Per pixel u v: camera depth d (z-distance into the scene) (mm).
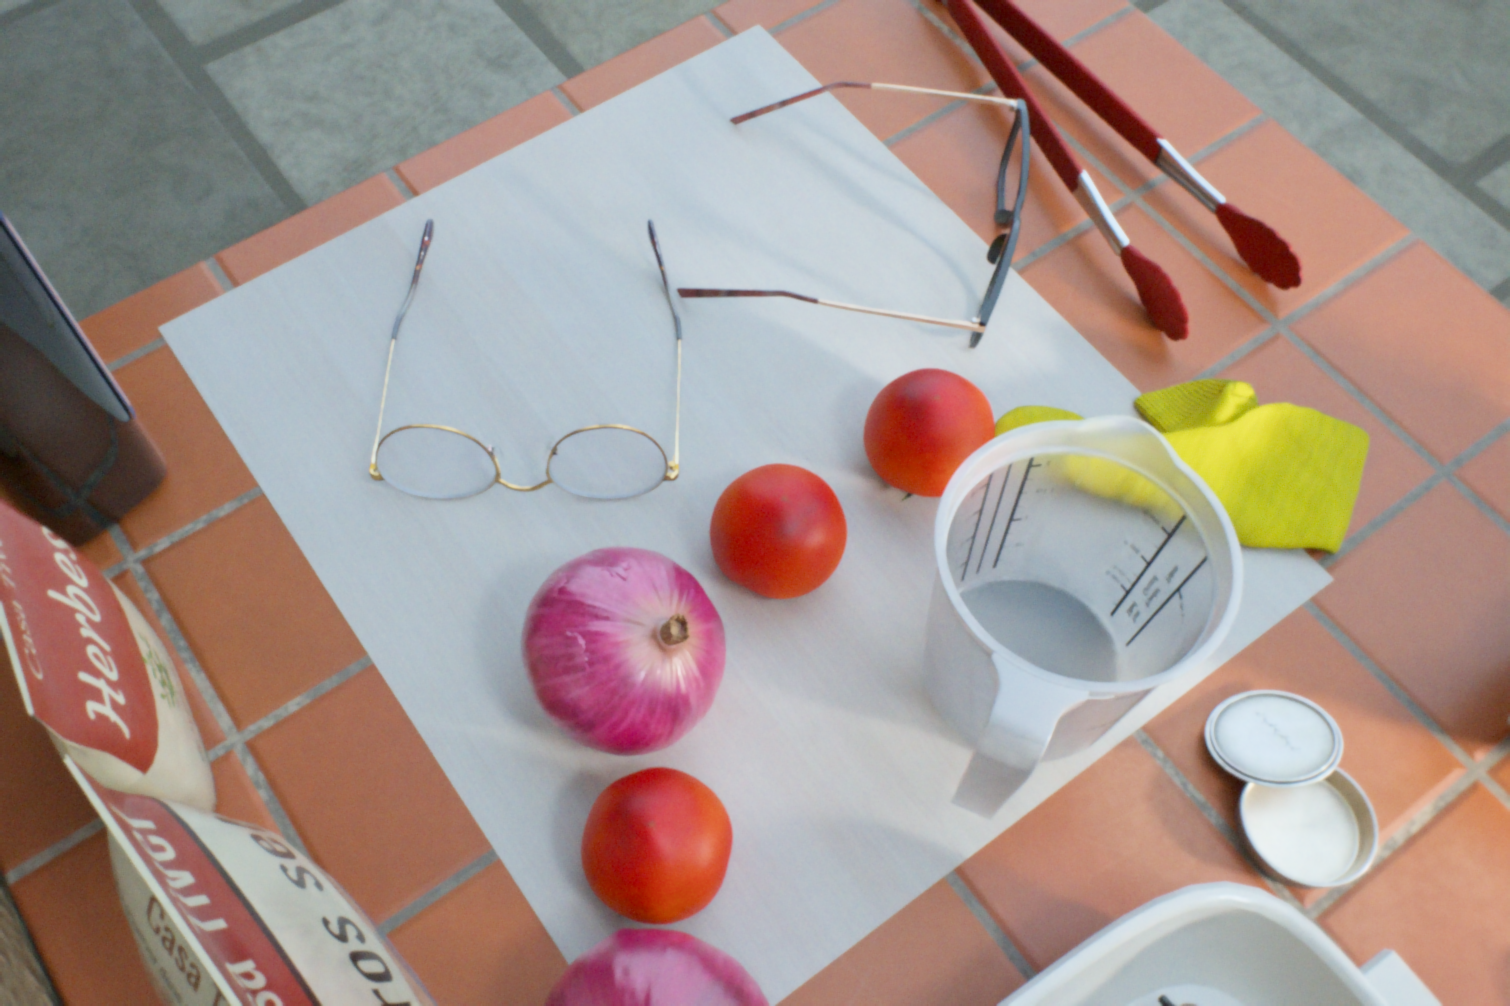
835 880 526
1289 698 556
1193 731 557
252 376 637
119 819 353
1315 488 599
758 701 561
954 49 743
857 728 556
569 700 501
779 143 709
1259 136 714
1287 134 715
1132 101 726
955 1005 505
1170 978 503
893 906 522
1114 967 491
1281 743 541
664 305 658
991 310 606
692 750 551
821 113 719
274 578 587
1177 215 688
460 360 642
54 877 526
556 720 511
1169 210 690
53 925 517
